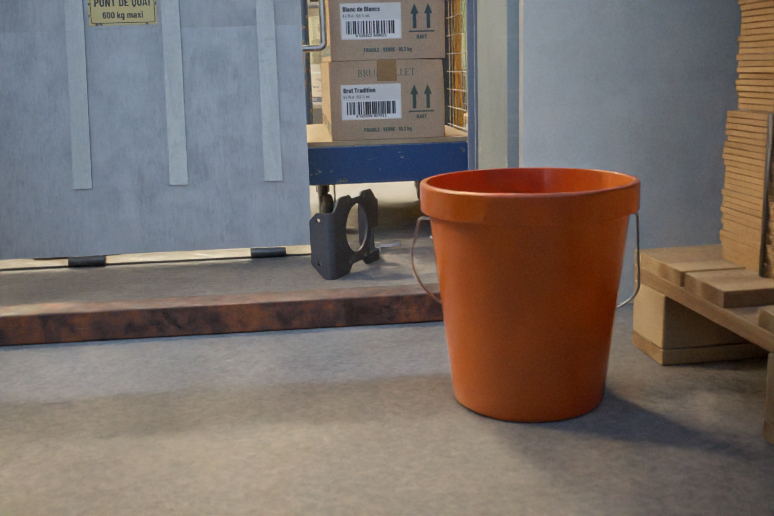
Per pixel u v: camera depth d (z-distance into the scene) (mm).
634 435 1013
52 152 1992
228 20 2027
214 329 1451
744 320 1018
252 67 2032
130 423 1096
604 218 981
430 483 913
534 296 1002
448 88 3151
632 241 1535
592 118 1485
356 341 1394
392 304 1471
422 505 868
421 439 1021
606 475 918
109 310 1430
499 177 1206
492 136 1621
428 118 2206
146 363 1321
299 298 1463
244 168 2028
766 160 1092
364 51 2161
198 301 1465
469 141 1836
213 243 2020
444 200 1014
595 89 1475
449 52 3117
